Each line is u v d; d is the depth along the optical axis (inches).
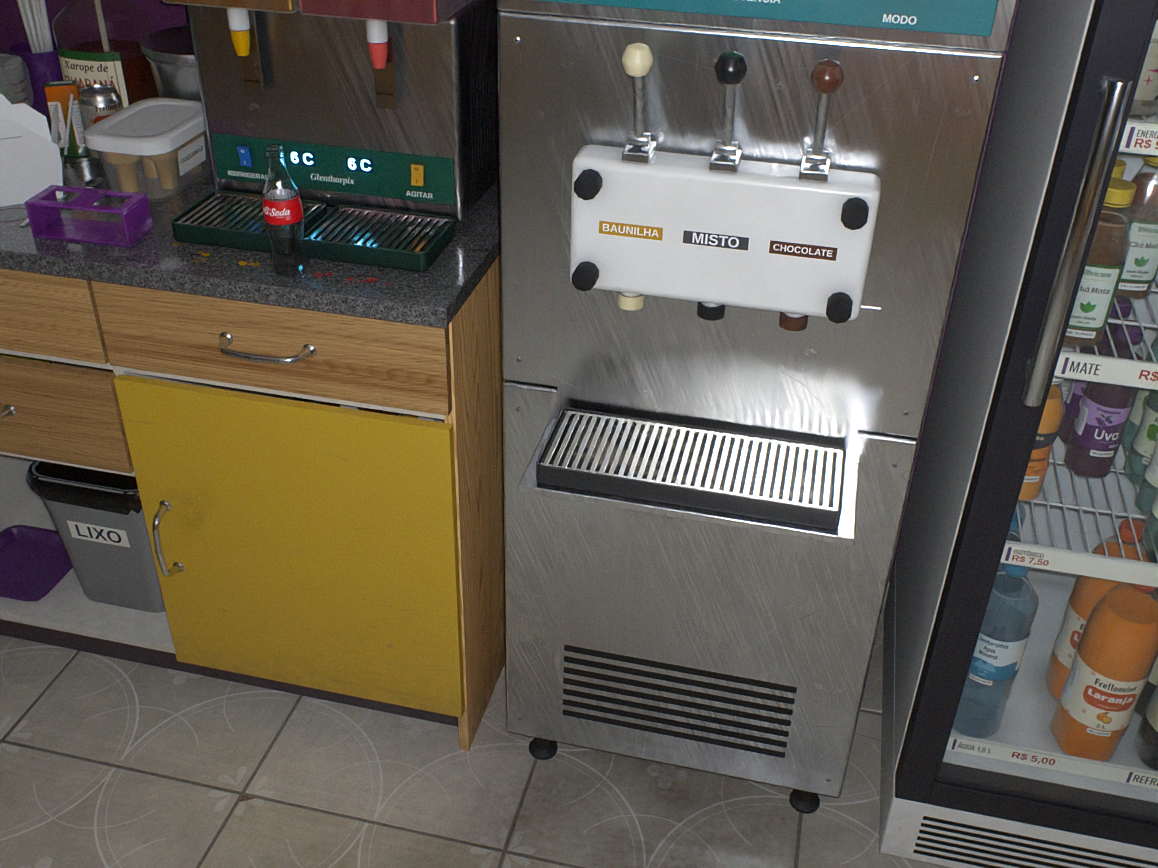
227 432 68.66
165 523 74.01
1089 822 66.09
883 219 52.57
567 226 56.42
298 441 67.74
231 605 76.68
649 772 79.05
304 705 83.42
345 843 73.62
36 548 90.18
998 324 56.85
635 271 54.15
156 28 81.60
